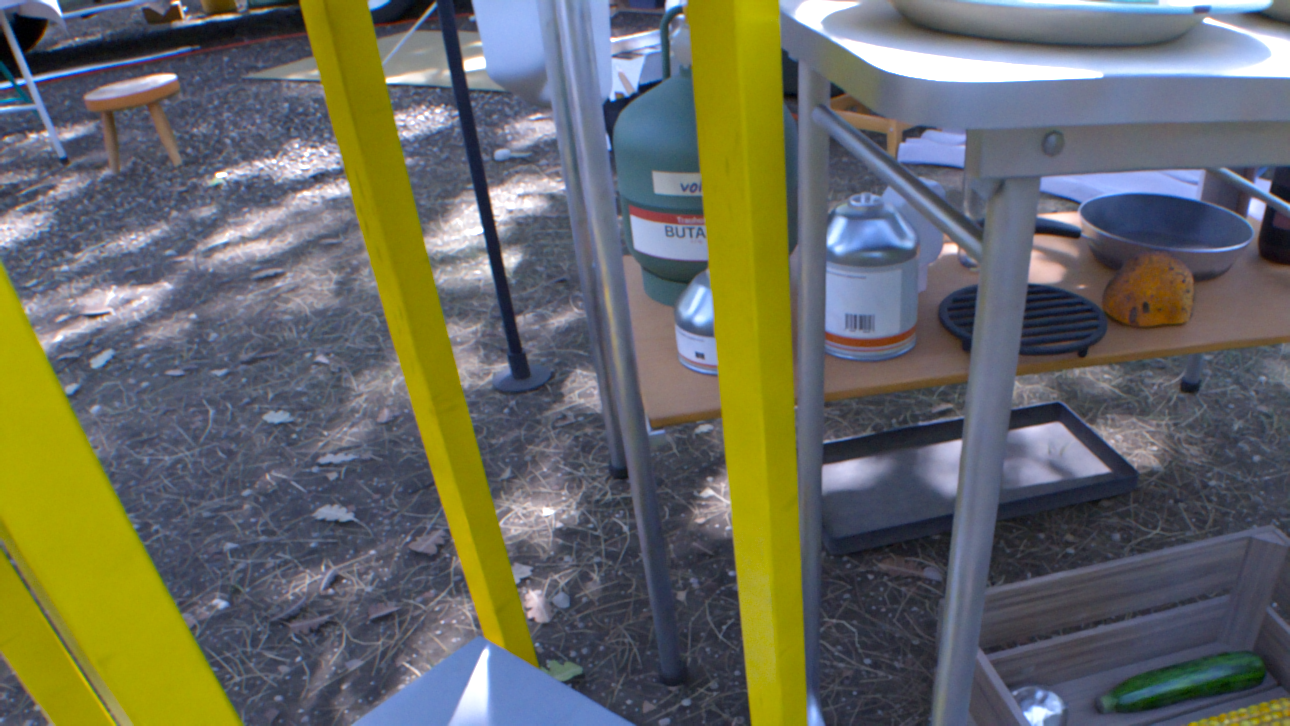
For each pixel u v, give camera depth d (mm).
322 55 518
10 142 3245
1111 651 1070
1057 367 982
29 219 2464
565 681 1086
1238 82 336
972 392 454
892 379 940
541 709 696
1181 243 1235
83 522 243
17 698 1055
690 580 1221
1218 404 1586
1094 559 1256
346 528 1303
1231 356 1722
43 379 221
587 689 1077
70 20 6246
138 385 1644
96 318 1883
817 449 806
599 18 1618
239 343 1760
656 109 942
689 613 1175
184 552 1266
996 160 359
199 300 1927
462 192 2414
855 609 1177
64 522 239
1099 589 997
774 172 420
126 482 1399
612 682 1081
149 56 4320
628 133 952
